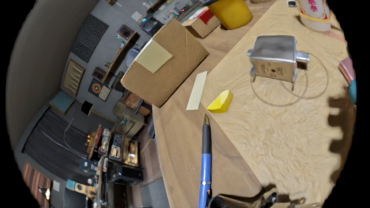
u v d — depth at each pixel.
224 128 0.111
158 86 0.214
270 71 0.084
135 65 0.179
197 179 0.099
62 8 0.393
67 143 1.139
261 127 0.081
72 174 0.823
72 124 1.495
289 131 0.058
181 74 0.215
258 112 0.090
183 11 1.401
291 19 0.078
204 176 0.087
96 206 0.573
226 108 0.119
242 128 0.095
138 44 1.849
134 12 1.466
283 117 0.067
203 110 0.148
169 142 0.164
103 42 1.585
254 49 0.091
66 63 1.427
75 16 0.795
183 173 0.115
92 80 1.878
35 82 0.568
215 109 0.118
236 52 0.153
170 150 0.153
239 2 0.131
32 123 0.559
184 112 0.176
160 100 0.231
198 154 0.117
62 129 1.190
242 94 0.114
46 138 0.743
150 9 1.476
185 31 0.172
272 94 0.085
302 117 0.052
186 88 0.208
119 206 1.041
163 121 0.208
